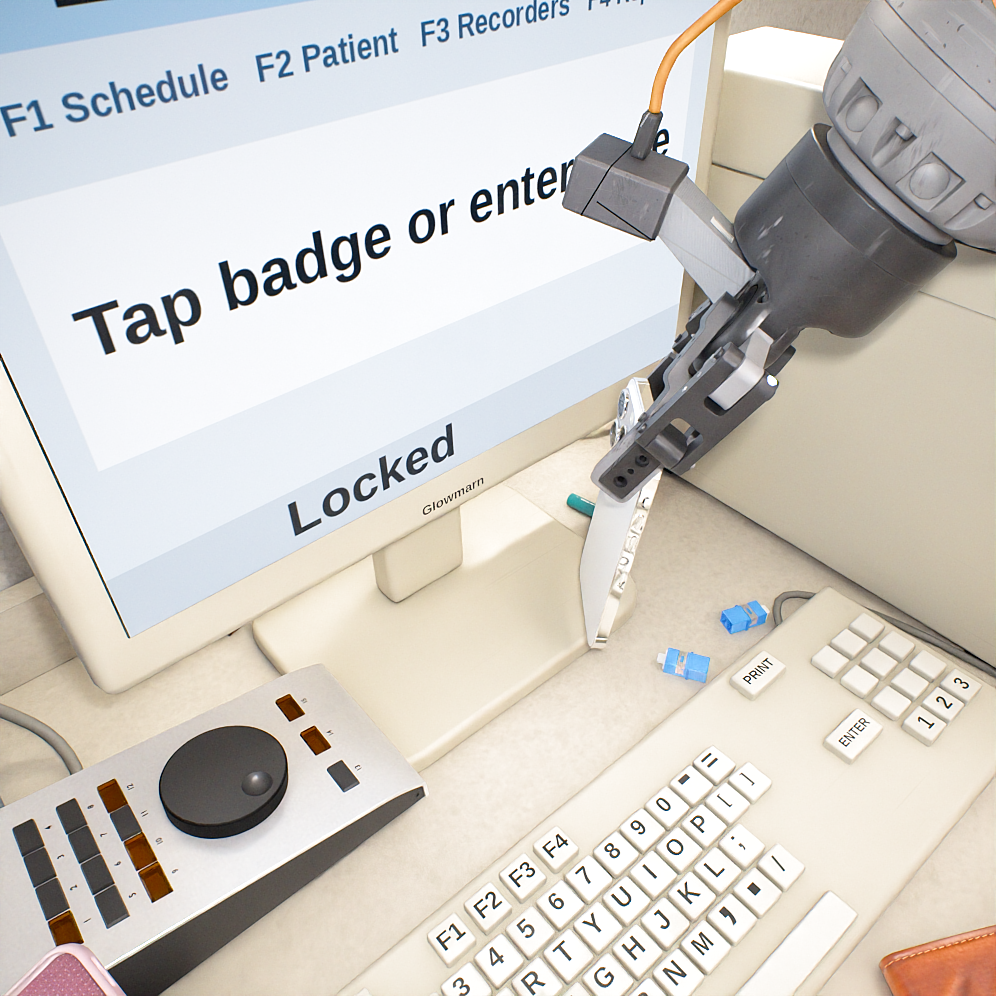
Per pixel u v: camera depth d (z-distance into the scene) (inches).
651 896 16.01
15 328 11.36
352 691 19.92
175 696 20.70
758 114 18.90
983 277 16.72
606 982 14.81
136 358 12.67
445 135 14.30
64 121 10.56
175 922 14.38
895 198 11.91
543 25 14.51
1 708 18.47
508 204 15.96
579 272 18.20
